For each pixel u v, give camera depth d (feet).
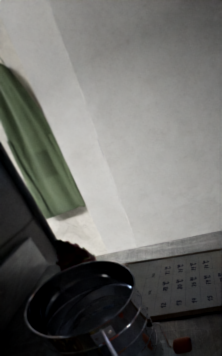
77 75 3.887
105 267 1.041
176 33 3.857
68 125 4.331
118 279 1.073
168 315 1.376
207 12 3.798
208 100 4.443
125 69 3.968
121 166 4.748
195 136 4.727
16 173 1.937
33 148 4.807
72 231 6.107
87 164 4.730
